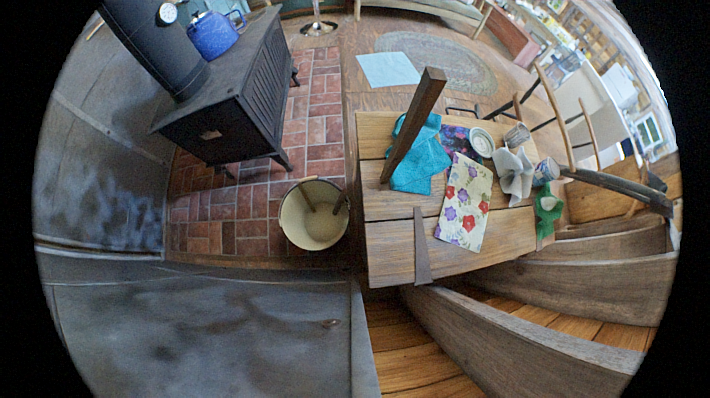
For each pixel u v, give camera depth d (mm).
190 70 291
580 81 602
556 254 562
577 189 869
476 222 406
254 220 907
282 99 783
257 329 203
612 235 232
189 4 384
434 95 145
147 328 100
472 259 394
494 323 194
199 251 856
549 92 376
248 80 438
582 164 1118
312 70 1119
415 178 424
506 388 116
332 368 131
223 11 684
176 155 979
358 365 131
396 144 258
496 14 1126
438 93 142
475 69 1215
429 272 385
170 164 907
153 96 605
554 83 1417
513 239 406
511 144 429
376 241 398
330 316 270
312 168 969
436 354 327
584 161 1134
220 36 343
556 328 209
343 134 1015
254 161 971
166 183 876
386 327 531
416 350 365
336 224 908
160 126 348
